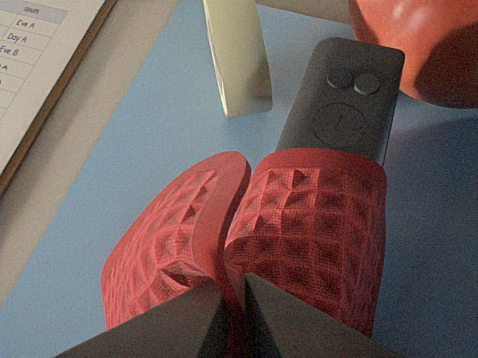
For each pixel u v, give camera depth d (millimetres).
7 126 335
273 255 191
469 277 252
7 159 324
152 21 360
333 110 218
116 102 335
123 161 312
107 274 209
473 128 285
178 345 96
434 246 261
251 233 199
